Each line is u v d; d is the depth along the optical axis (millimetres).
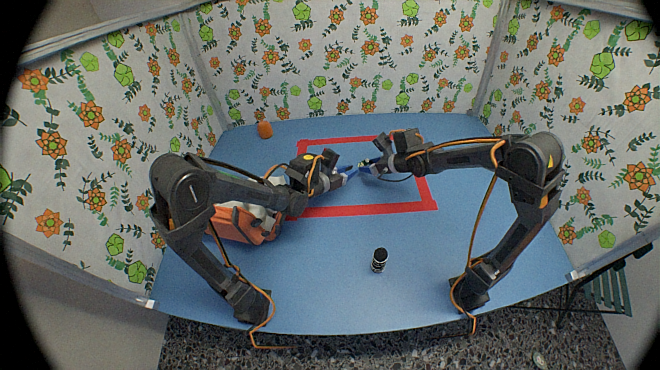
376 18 701
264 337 963
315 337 970
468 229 591
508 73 705
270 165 829
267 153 882
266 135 936
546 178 241
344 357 893
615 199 321
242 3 615
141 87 482
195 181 217
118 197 415
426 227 610
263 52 783
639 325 511
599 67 317
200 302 474
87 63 289
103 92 350
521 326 857
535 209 218
